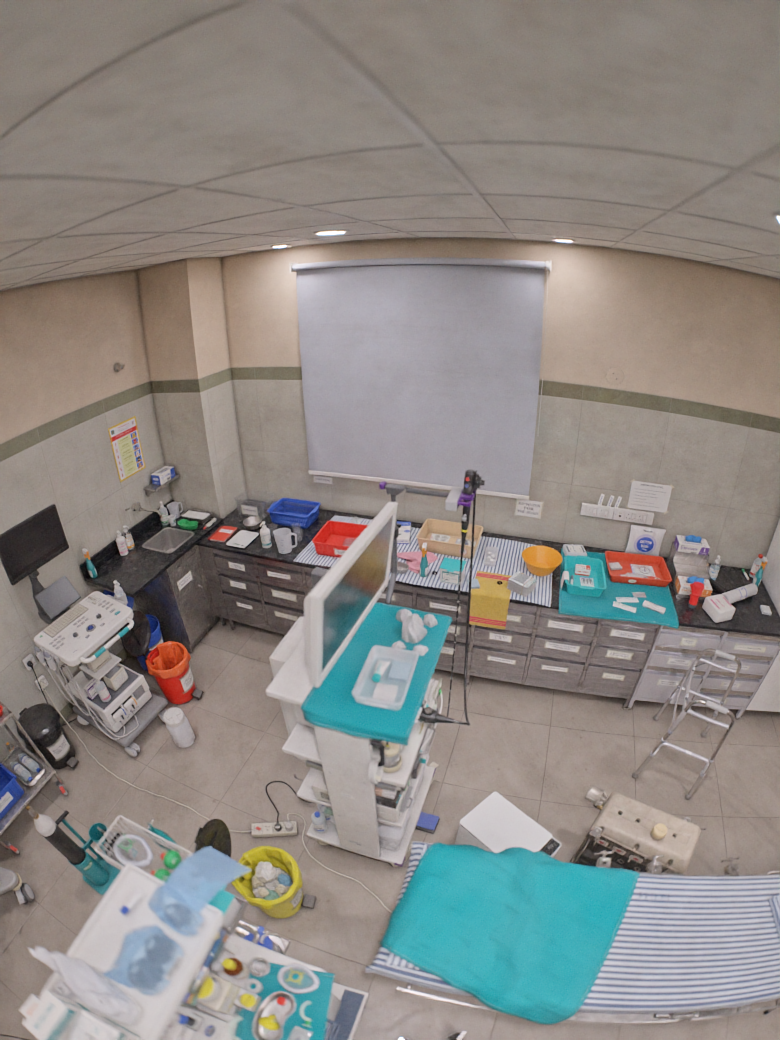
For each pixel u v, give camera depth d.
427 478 3.464
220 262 3.211
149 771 2.597
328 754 1.647
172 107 0.445
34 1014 0.419
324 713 1.533
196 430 3.495
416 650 1.785
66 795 2.309
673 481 2.923
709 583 2.724
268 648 3.698
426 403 3.209
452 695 3.246
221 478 3.754
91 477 3.022
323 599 1.377
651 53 0.289
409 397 3.227
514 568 3.136
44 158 0.484
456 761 2.749
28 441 2.453
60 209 0.812
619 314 2.583
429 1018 1.378
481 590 2.931
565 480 3.194
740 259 1.708
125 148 0.556
